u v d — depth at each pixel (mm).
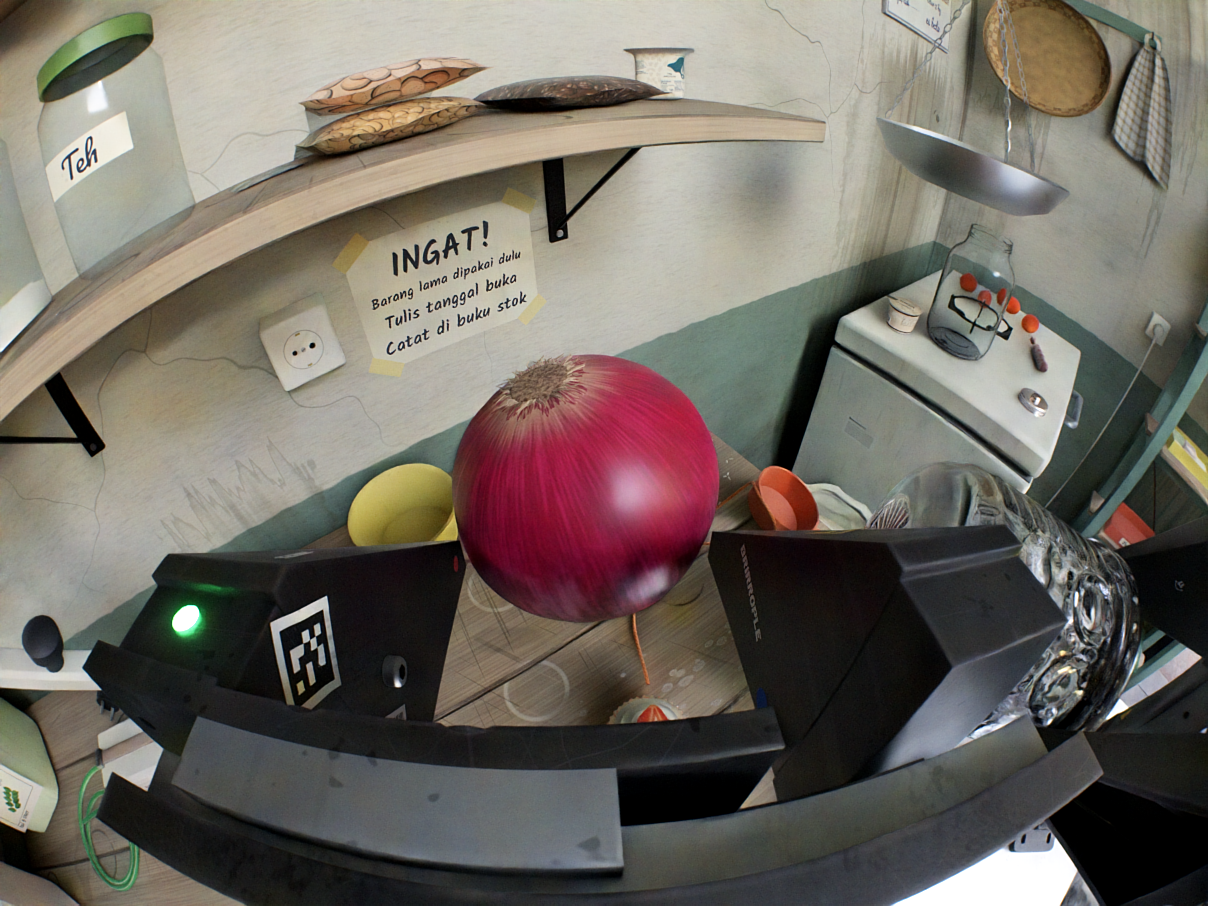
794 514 540
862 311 918
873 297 1147
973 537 53
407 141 217
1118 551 102
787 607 85
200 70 196
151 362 312
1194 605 65
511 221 481
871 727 53
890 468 942
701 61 466
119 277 122
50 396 236
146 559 395
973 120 875
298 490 506
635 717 338
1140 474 700
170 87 186
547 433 110
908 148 351
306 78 265
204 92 212
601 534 106
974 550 51
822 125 305
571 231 535
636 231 589
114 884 151
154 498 375
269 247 341
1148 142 406
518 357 603
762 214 705
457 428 610
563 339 630
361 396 497
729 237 695
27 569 258
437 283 475
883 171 835
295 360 386
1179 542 74
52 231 171
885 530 77
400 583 89
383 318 460
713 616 463
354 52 274
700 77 482
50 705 283
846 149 722
